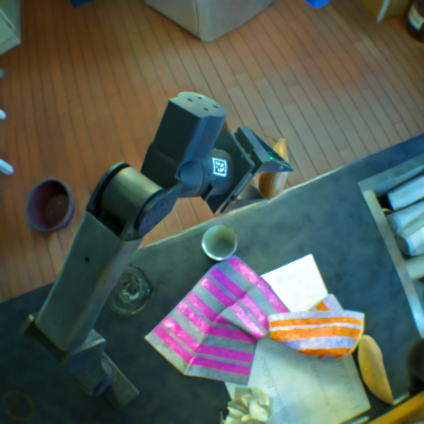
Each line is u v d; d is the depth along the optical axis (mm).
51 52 2183
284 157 543
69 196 1714
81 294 377
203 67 2033
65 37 2209
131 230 358
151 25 2159
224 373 762
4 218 1888
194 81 2011
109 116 1995
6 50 2240
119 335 801
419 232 876
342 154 1835
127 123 1972
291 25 2082
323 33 2052
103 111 2008
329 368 747
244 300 794
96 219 362
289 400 735
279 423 721
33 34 2261
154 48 2102
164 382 766
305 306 789
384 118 1874
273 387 746
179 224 1802
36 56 2190
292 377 749
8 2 2101
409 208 951
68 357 379
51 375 783
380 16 1990
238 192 495
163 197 363
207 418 737
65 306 382
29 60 2188
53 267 1792
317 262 813
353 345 738
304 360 757
